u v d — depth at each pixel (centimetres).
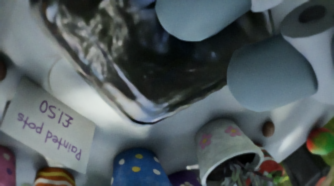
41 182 33.8
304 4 6.2
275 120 44.6
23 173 37.2
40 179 34.4
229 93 36.1
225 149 33.0
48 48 24.5
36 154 34.7
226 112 38.8
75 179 41.3
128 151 38.1
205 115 38.0
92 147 36.5
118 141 37.0
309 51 5.2
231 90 7.4
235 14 6.4
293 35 5.4
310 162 187.3
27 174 37.6
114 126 34.7
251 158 36.2
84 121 31.8
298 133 51.7
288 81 5.9
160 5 6.7
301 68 5.6
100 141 36.1
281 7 28.3
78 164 28.2
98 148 37.0
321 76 5.4
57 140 26.9
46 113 26.9
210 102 36.3
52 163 37.0
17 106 23.5
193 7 6.2
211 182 37.9
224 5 6.0
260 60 6.3
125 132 36.1
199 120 38.4
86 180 42.2
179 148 41.9
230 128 36.6
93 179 42.4
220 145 34.0
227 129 36.3
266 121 43.8
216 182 38.5
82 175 40.9
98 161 39.2
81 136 30.4
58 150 26.5
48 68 26.1
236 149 32.2
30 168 36.7
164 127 37.4
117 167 36.3
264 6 5.7
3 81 25.1
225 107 38.0
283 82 6.0
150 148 40.0
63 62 26.2
